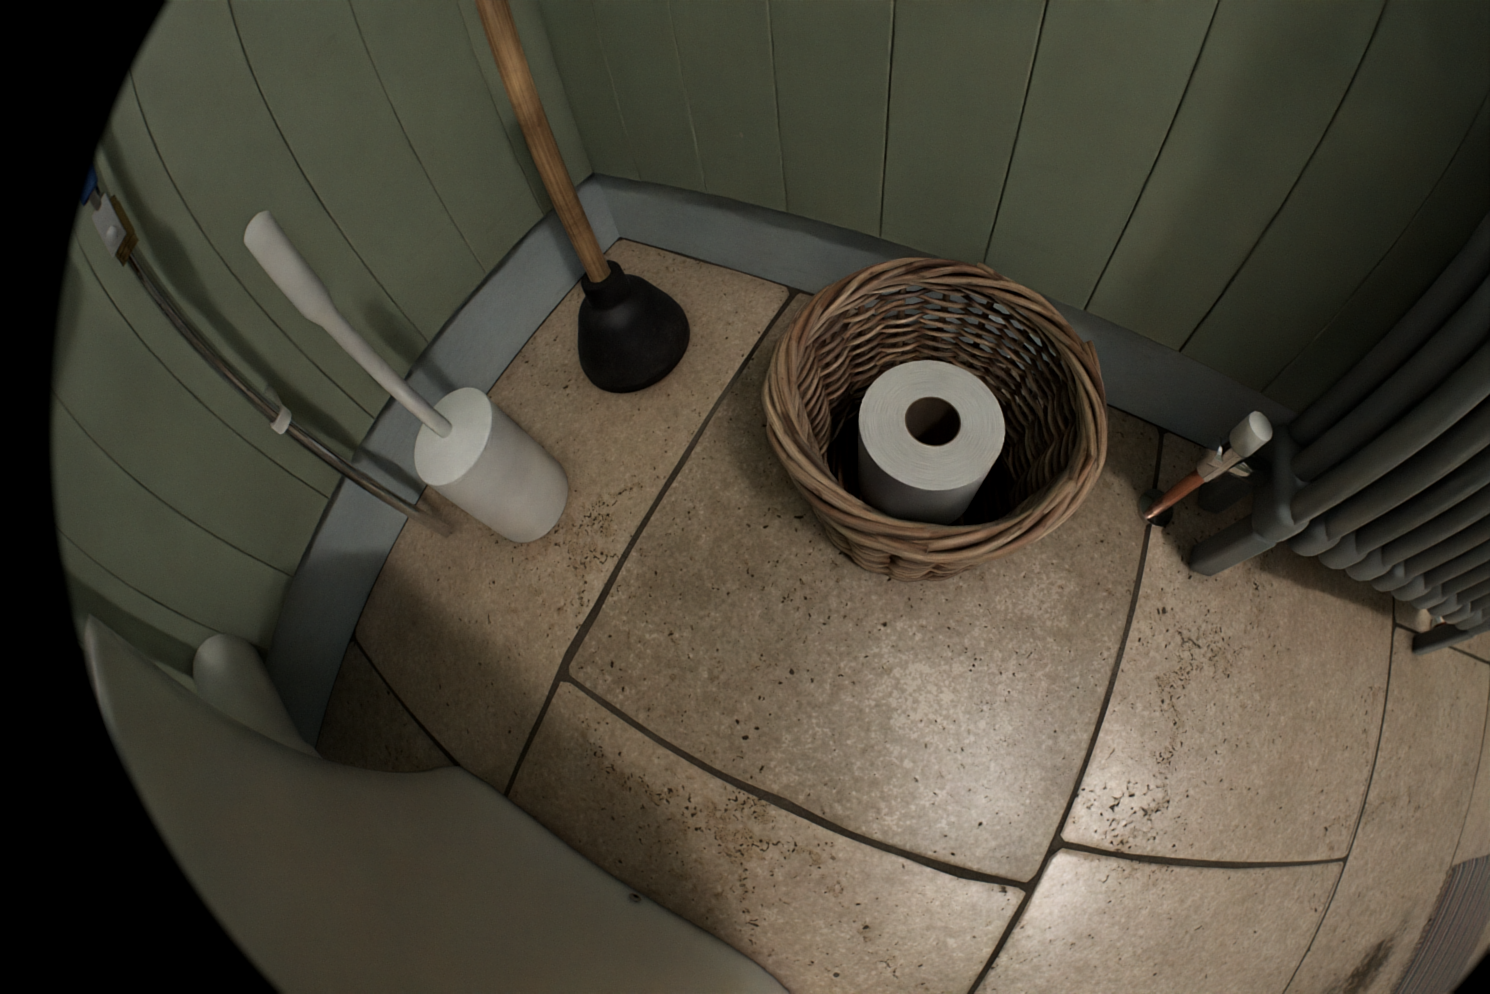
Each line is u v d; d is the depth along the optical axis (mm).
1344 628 384
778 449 305
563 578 414
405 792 200
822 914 281
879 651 398
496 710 343
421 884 118
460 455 318
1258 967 185
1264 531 327
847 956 259
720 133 418
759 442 490
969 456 365
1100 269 381
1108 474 482
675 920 256
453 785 265
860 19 283
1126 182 307
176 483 114
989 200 376
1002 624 410
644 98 406
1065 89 272
